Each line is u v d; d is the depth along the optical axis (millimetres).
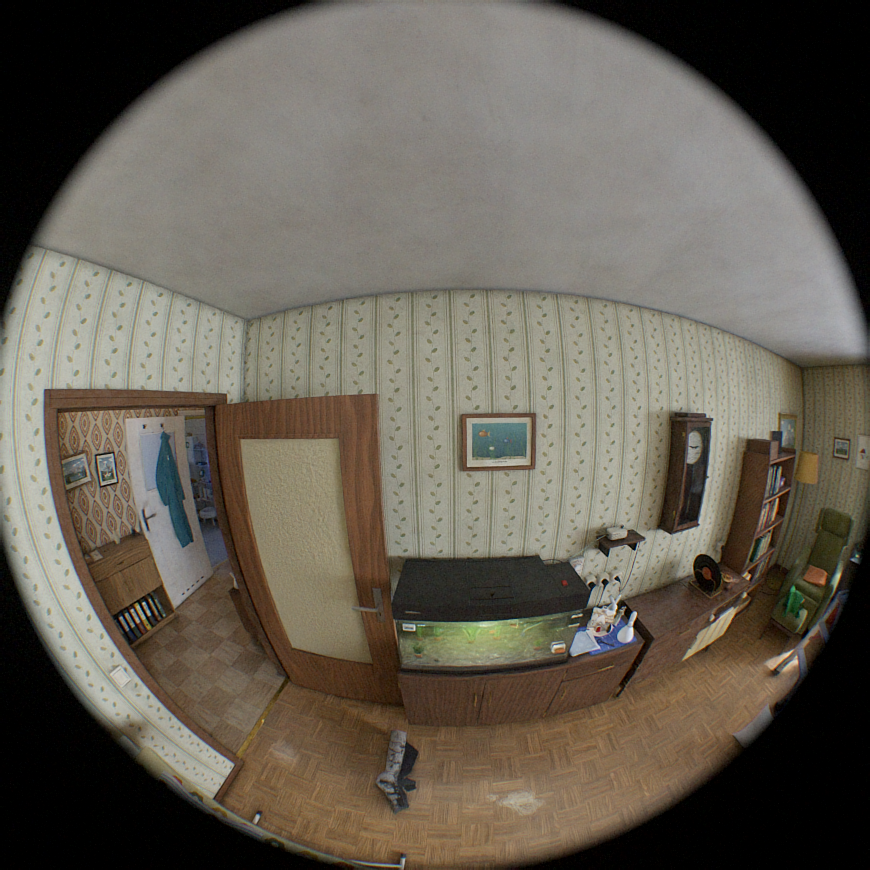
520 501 1189
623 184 348
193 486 3531
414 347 1170
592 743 580
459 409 1177
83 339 280
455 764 647
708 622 744
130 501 1338
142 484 1438
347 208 537
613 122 178
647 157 228
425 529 1230
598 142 250
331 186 439
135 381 557
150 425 1598
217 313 974
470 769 601
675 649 771
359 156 356
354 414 988
